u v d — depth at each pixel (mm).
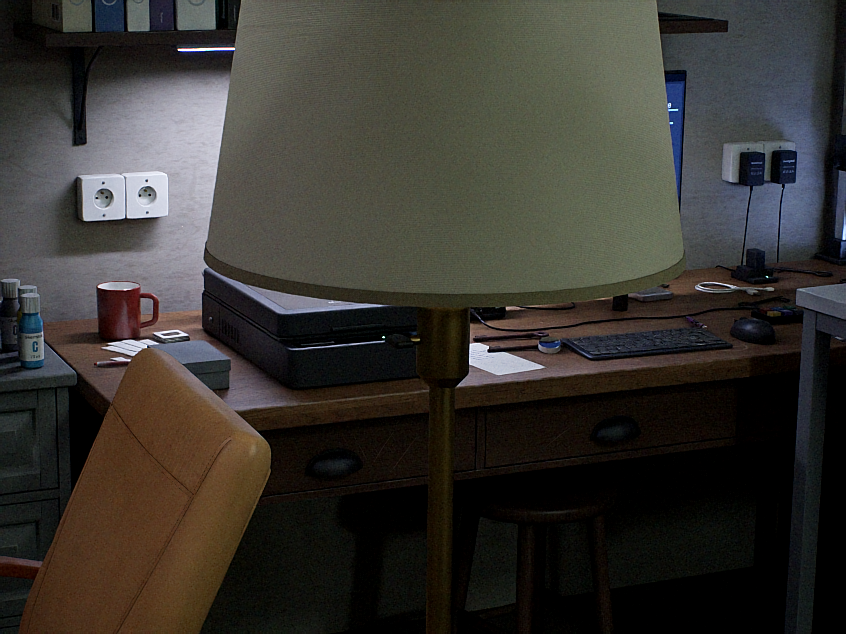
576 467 3617
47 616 2366
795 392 3459
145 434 2296
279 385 3108
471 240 1261
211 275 3421
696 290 3894
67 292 3578
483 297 1264
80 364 3226
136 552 2184
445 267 1262
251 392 3062
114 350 3318
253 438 2104
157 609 2105
